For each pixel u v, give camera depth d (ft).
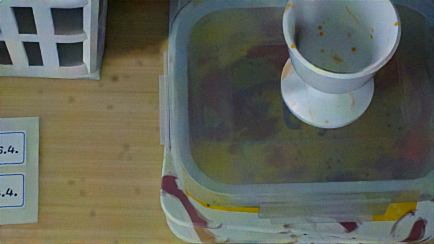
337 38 1.667
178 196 1.901
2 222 1.917
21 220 1.919
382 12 1.589
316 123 1.710
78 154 1.970
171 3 2.065
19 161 1.957
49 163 1.963
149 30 2.065
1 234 1.913
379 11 1.595
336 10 1.644
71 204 1.935
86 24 1.787
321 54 1.657
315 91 1.694
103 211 1.930
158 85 2.022
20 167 1.956
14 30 1.800
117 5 2.084
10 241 1.908
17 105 2.005
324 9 1.639
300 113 1.713
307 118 1.711
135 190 1.945
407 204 1.898
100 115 1.999
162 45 2.053
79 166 1.961
